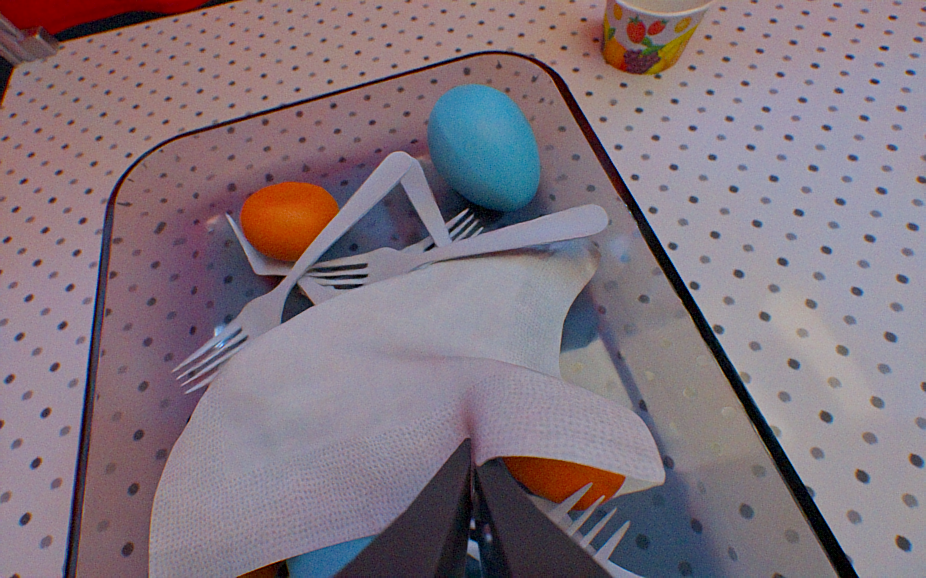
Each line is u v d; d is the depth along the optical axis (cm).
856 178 24.4
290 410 14.9
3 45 34.5
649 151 26.4
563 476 13.8
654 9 30.6
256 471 14.3
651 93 28.5
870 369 19.8
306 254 20.6
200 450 15.0
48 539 19.6
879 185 24.0
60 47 36.5
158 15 49.9
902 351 20.1
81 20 37.5
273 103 31.2
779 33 30.0
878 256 22.2
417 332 18.1
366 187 21.1
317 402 14.8
